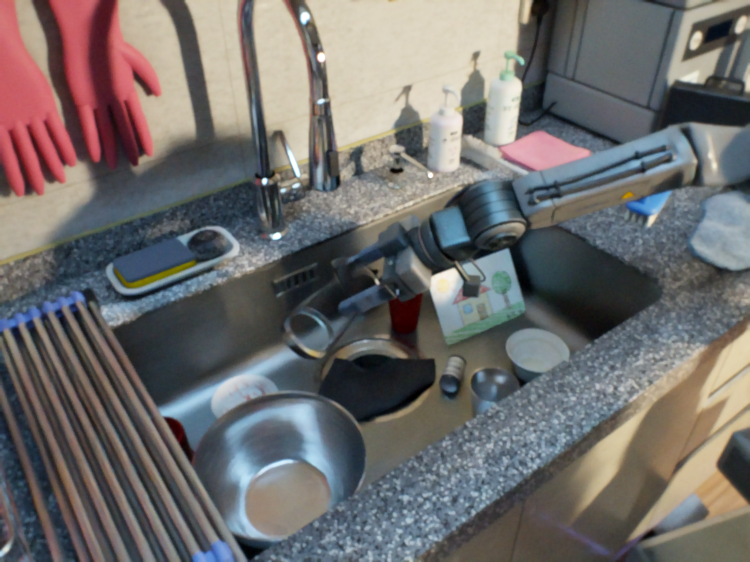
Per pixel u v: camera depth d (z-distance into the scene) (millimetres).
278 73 1049
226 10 946
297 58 1056
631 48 1224
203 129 1020
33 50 825
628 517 1215
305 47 754
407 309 1155
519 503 808
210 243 1015
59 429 751
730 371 1111
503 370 1008
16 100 821
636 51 1218
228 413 932
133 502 674
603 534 1164
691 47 1176
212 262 1002
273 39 1014
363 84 1163
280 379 1115
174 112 978
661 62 1187
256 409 960
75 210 963
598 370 843
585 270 1115
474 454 742
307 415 975
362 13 1086
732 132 742
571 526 1008
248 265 1032
